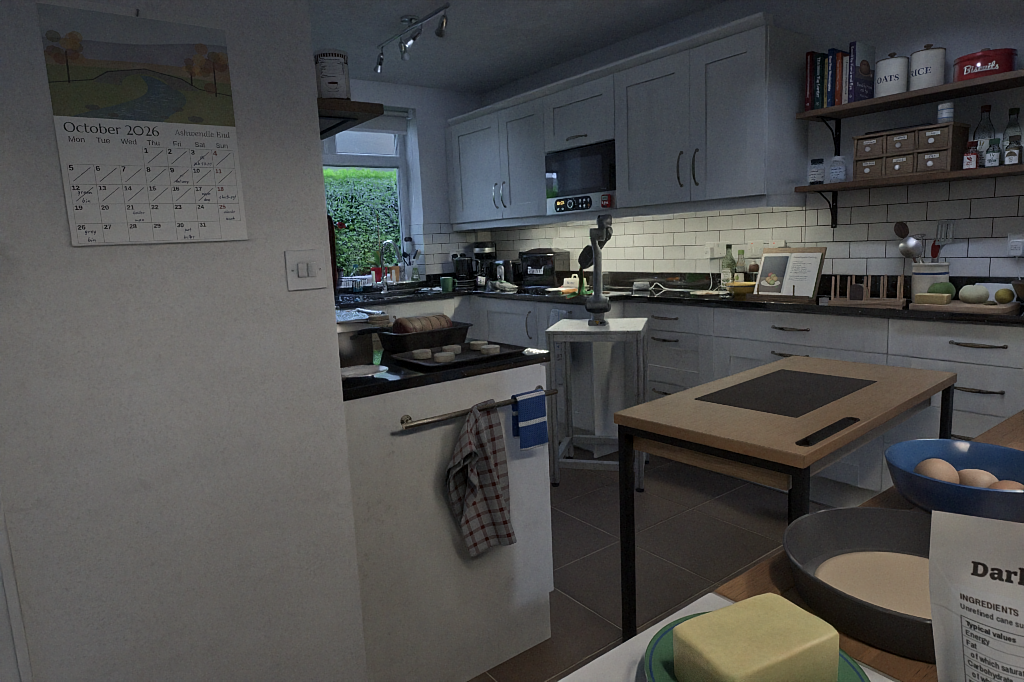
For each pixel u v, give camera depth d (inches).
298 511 56.33
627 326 122.97
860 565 23.70
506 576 73.99
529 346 156.42
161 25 46.53
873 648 19.29
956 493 24.70
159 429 49.13
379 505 63.30
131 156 46.13
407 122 191.25
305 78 53.17
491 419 68.39
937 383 78.78
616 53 153.38
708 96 119.03
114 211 45.81
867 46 105.92
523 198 166.55
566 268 172.64
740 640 16.86
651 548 100.34
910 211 106.63
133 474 48.36
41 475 44.94
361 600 63.10
